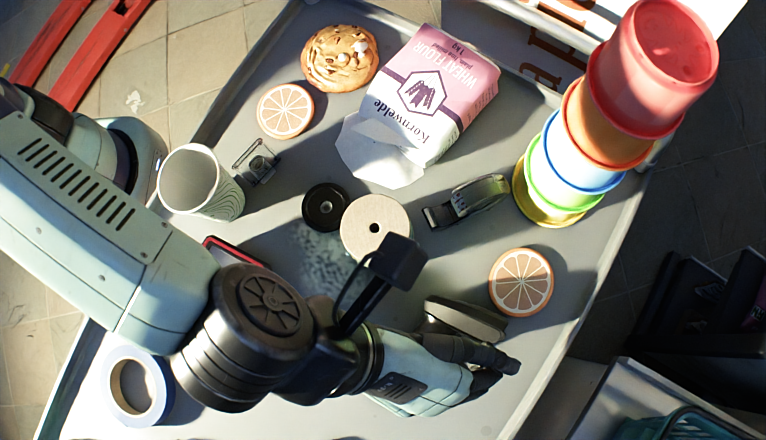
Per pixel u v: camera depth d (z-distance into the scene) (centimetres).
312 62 62.5
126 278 23.5
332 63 61.8
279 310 27.8
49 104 51.4
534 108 59.6
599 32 60.7
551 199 49.0
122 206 25.8
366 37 62.5
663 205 138.2
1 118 22.3
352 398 54.2
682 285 119.9
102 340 59.0
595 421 71.5
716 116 142.2
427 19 161.0
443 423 52.5
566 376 95.4
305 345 27.5
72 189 23.5
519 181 55.8
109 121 74.7
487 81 55.4
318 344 29.5
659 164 141.1
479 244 56.6
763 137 138.3
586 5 57.4
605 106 30.1
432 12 161.5
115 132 73.6
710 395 120.6
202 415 55.4
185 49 170.0
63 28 174.8
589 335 132.6
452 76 55.8
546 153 43.9
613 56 26.6
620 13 54.5
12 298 156.3
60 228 22.1
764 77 143.0
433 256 56.9
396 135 56.8
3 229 21.9
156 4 178.2
